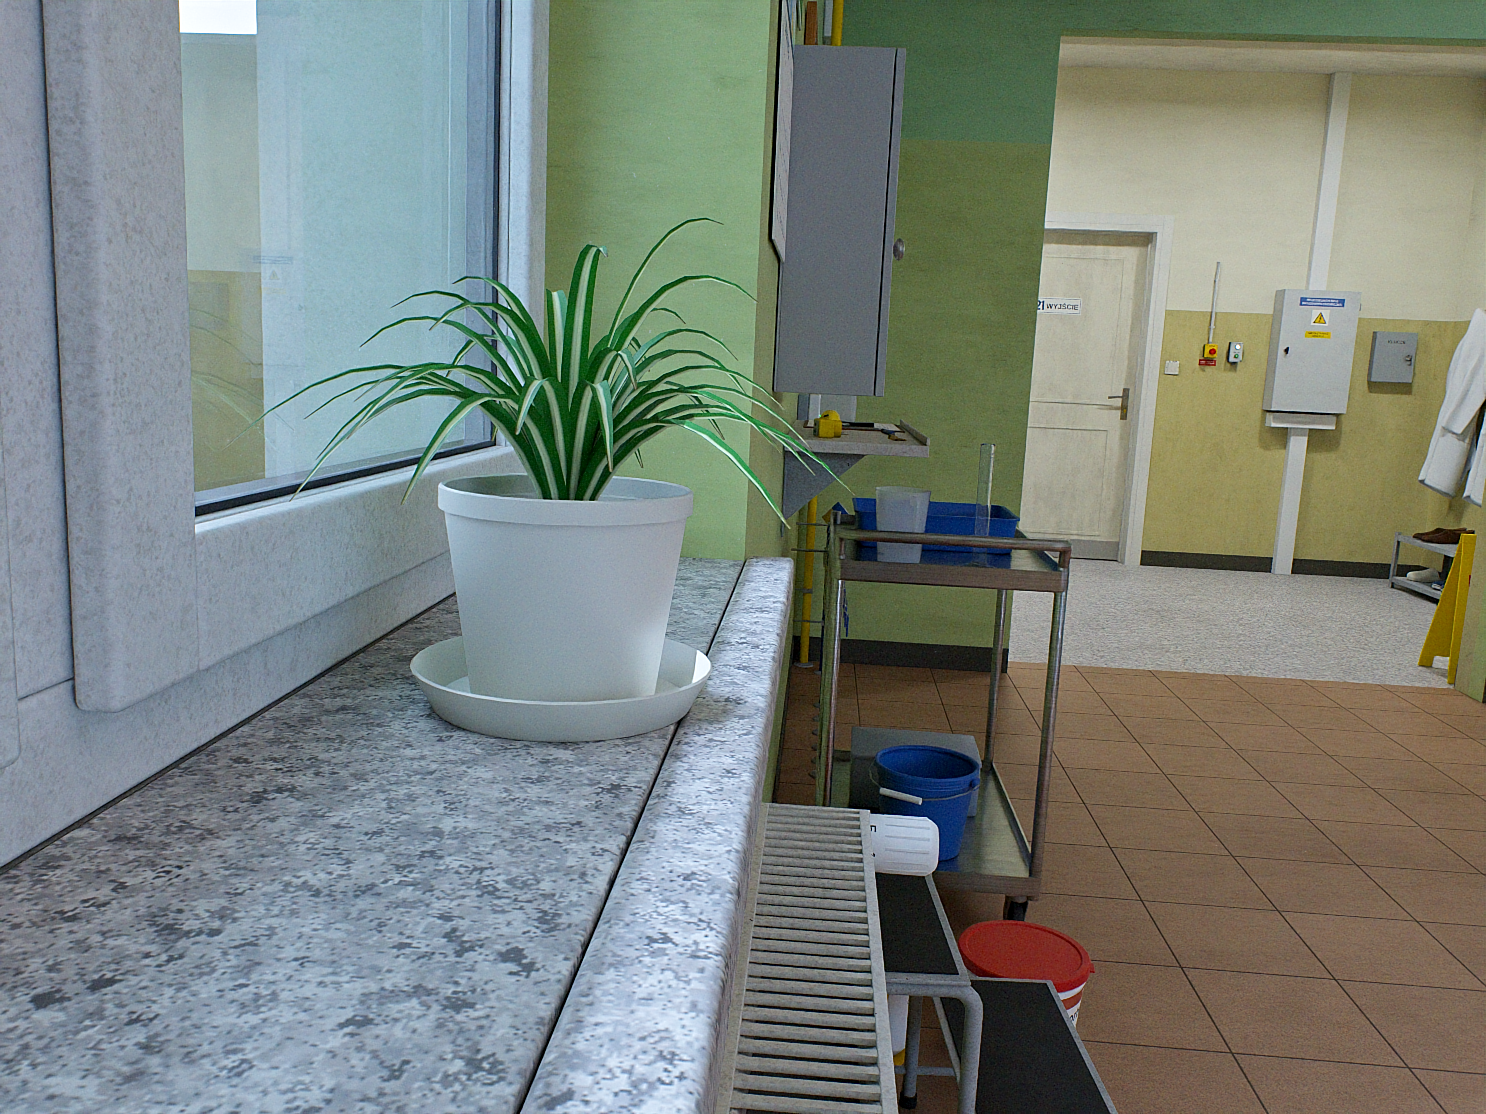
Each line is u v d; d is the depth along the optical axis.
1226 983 2.307
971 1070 1.434
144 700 0.519
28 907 0.406
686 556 1.196
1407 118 6.964
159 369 0.477
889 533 2.198
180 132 0.483
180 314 0.490
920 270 4.418
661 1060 0.334
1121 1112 1.885
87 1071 0.317
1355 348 7.191
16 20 0.415
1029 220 4.360
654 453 1.182
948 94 4.312
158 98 0.466
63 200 0.432
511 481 0.707
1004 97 4.299
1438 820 3.242
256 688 0.624
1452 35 4.151
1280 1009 2.219
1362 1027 2.169
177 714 0.547
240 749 0.573
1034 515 7.622
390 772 0.551
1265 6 4.183
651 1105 0.314
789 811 0.956
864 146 1.549
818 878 0.833
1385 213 7.056
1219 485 7.383
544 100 1.073
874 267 1.573
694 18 1.113
